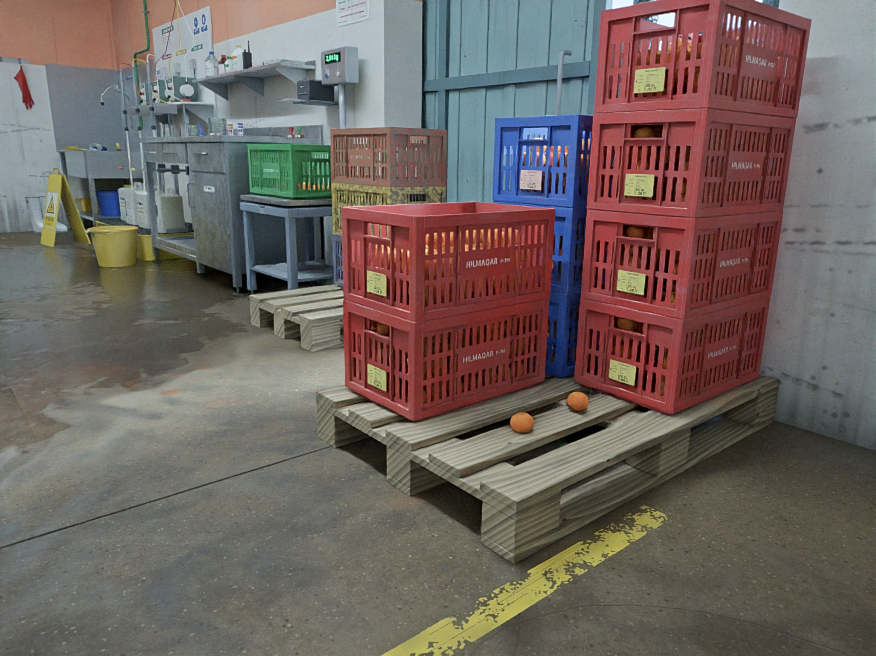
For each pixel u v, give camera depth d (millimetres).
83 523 1466
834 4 1812
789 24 1714
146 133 6387
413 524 1476
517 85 3100
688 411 1784
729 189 1706
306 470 1719
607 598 1240
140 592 1234
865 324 1870
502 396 1871
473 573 1306
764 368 2109
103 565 1312
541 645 1117
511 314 1812
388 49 3385
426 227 1553
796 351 2026
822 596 1258
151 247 4943
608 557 1367
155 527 1447
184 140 4003
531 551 1367
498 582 1280
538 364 1943
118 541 1394
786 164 1871
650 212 1693
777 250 1944
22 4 6206
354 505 1552
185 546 1380
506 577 1296
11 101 6299
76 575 1280
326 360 2639
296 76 3927
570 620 1179
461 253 1654
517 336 1860
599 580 1292
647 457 1681
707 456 1828
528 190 2115
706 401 1861
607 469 1754
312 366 2562
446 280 1639
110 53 6755
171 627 1145
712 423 2018
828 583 1297
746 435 1975
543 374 1958
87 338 2889
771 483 1695
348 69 3436
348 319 1828
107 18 6676
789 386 2058
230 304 3584
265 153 3429
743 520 1518
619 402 1841
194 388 2301
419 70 3536
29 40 6296
